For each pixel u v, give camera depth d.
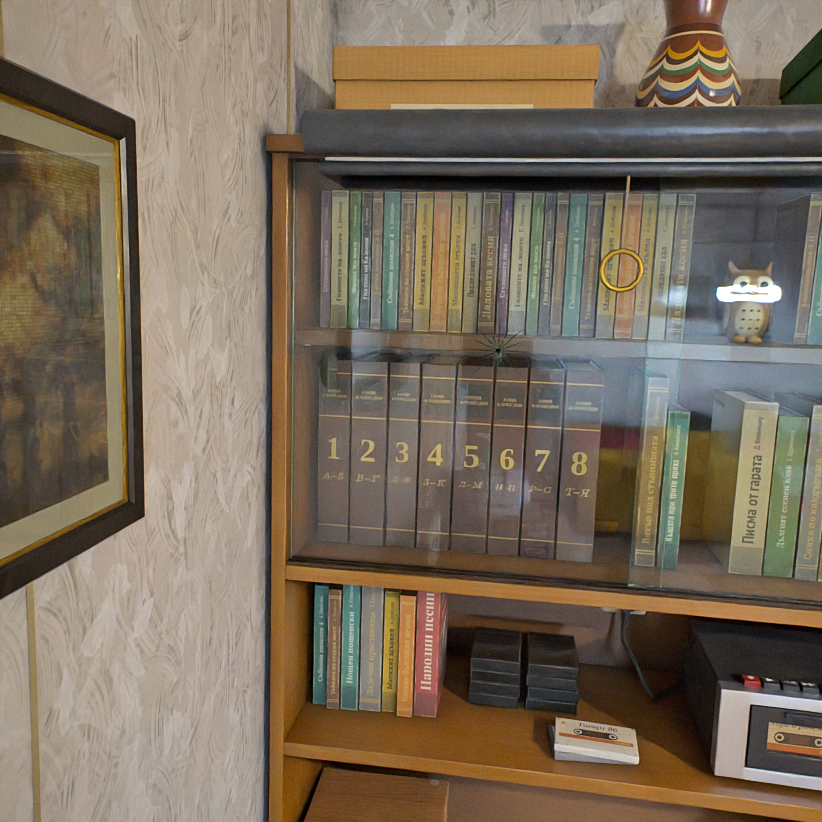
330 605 1.025
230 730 0.857
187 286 0.685
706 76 0.888
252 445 0.875
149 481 0.633
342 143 0.796
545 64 0.877
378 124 0.785
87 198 0.502
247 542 0.877
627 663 1.194
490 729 1.011
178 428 0.681
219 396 0.770
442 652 1.081
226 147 0.757
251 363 0.857
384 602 1.029
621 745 0.955
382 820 1.058
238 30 0.775
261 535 0.924
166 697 0.689
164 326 0.645
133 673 0.625
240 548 0.855
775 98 1.060
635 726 1.031
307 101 1.021
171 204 0.647
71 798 0.547
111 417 0.543
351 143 0.795
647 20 1.068
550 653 1.084
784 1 1.042
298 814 1.065
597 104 1.093
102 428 0.534
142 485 0.579
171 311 0.657
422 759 0.945
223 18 0.737
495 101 0.892
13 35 0.444
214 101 0.724
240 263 0.809
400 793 1.115
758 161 0.758
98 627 0.568
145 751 0.655
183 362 0.685
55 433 0.481
